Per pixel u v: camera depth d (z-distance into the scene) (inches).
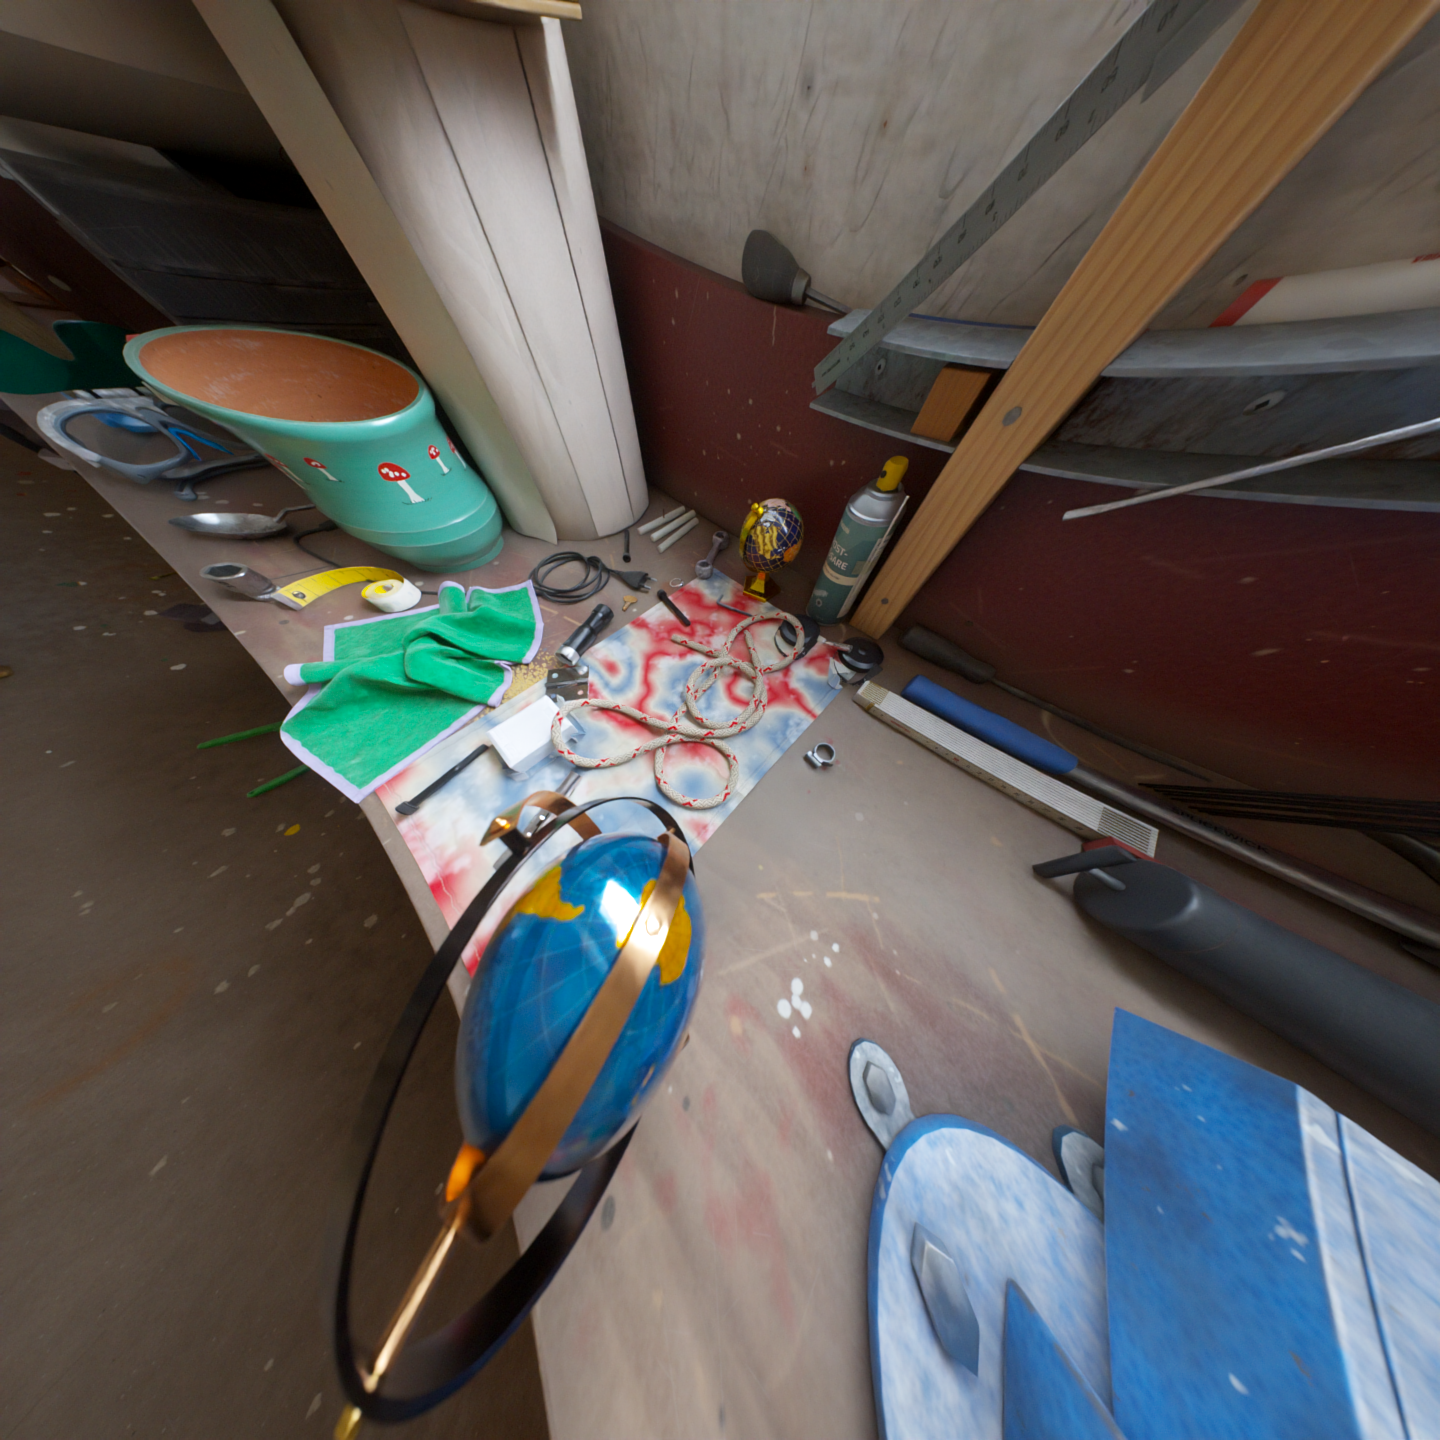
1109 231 7.79
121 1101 35.00
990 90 9.44
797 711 13.92
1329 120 6.97
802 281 12.06
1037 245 9.68
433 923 10.22
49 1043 37.01
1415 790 11.38
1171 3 7.00
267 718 51.47
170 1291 31.02
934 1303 7.20
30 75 14.40
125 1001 37.76
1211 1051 7.75
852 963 9.75
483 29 10.85
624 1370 7.49
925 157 10.18
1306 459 7.86
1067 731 13.68
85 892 42.03
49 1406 30.13
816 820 11.67
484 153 11.39
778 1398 7.43
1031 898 10.76
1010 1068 9.08
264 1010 36.54
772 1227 7.96
